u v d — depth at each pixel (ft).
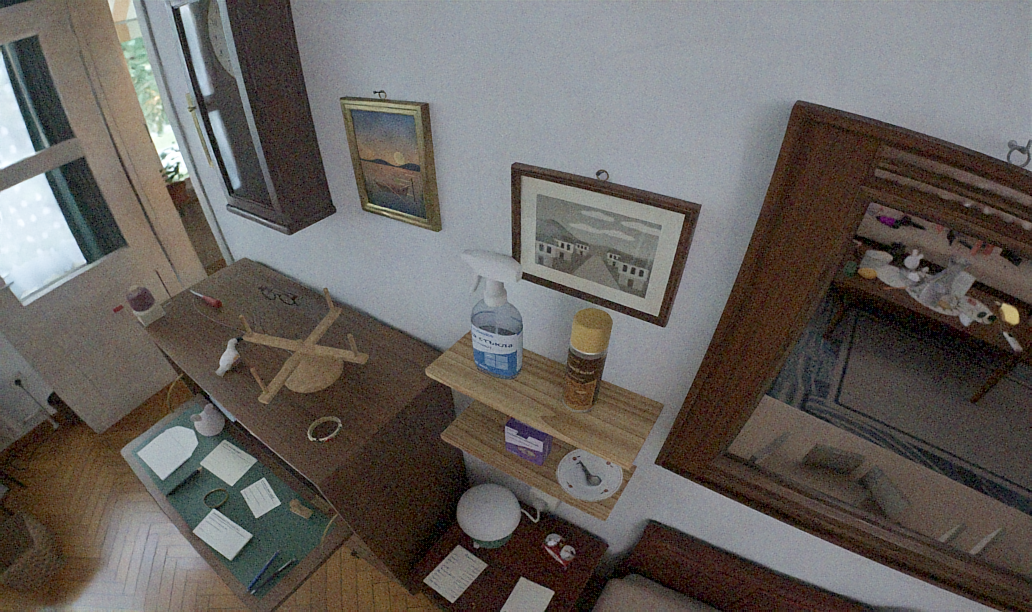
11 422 5.422
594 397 2.361
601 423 2.359
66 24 3.927
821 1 1.039
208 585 4.619
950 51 0.908
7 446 5.687
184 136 3.836
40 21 3.623
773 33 1.179
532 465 2.986
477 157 2.145
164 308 3.738
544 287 2.438
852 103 1.171
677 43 1.363
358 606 4.627
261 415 2.790
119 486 5.624
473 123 2.032
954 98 0.976
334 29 2.092
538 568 3.702
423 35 1.860
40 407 6.174
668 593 3.446
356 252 3.267
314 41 2.216
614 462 2.206
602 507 2.716
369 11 1.914
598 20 1.450
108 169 5.317
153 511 5.372
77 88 4.459
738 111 1.398
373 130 2.359
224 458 3.682
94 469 5.804
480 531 3.443
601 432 2.311
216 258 8.639
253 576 2.836
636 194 1.760
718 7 1.217
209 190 4.206
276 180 2.596
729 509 2.724
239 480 3.516
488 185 2.217
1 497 4.480
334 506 2.791
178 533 5.156
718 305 1.913
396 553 3.895
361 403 2.903
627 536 3.731
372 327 3.531
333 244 3.387
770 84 1.284
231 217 4.253
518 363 2.551
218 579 4.706
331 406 2.876
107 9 4.957
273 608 2.659
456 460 4.227
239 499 3.365
